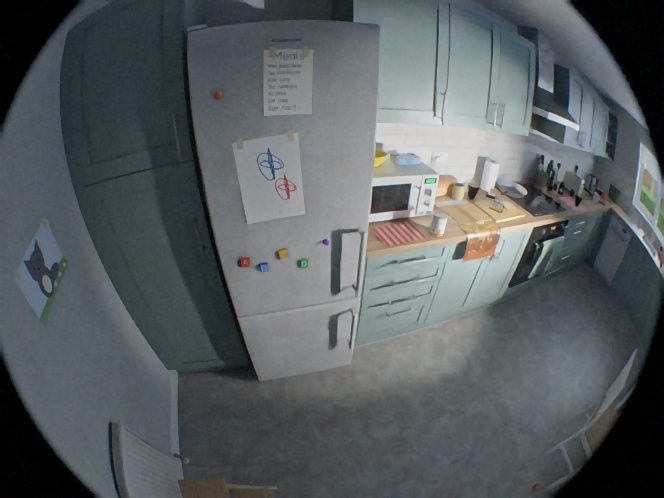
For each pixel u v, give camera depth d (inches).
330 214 42.02
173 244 41.86
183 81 28.95
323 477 45.08
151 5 20.58
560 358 62.31
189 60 25.20
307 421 56.93
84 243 33.90
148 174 34.32
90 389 25.61
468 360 68.68
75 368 23.81
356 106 33.72
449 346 73.34
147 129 31.09
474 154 74.03
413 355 71.82
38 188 20.73
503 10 42.55
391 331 70.41
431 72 45.96
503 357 67.68
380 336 70.37
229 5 39.60
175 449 44.62
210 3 38.00
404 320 69.63
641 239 56.11
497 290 76.50
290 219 40.80
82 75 22.11
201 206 39.46
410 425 54.98
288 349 58.28
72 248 30.04
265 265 43.79
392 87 46.51
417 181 55.20
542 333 72.25
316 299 51.40
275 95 30.56
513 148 76.18
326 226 43.03
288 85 30.23
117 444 23.32
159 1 20.70
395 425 55.37
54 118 21.97
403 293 63.01
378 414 58.14
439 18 38.85
